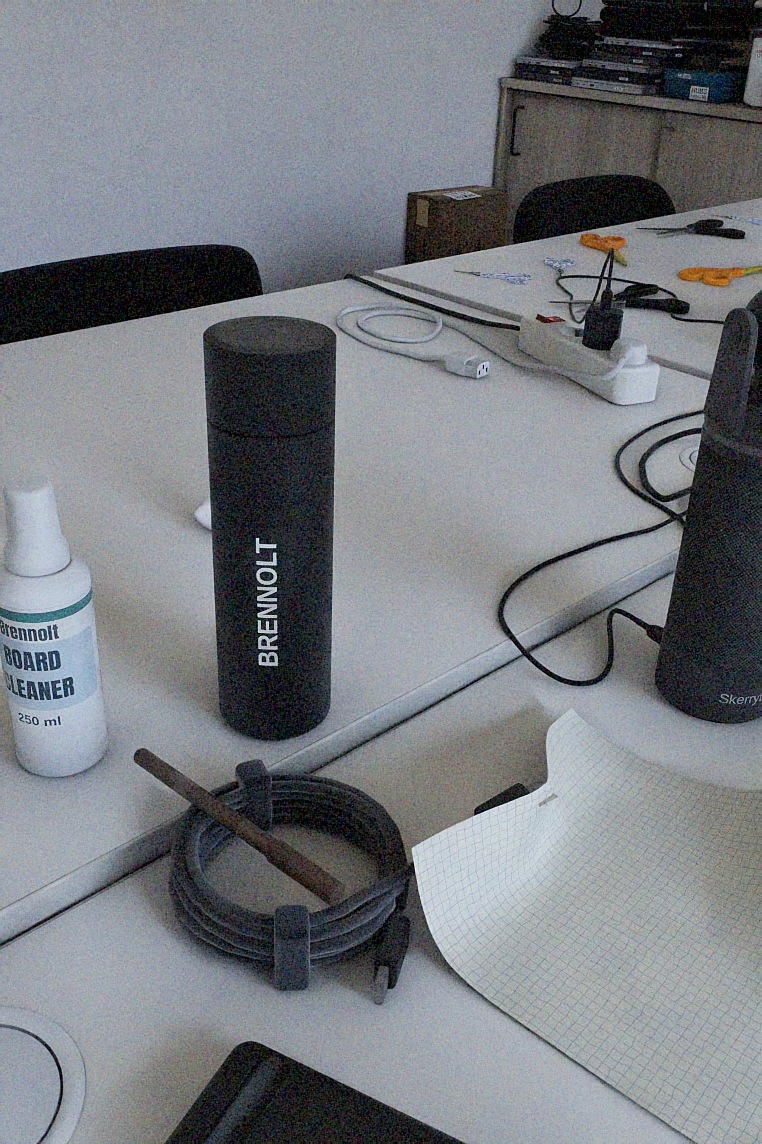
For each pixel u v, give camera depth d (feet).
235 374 1.711
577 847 1.916
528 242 5.929
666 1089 1.502
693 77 8.835
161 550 2.714
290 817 1.919
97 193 8.016
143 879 1.810
